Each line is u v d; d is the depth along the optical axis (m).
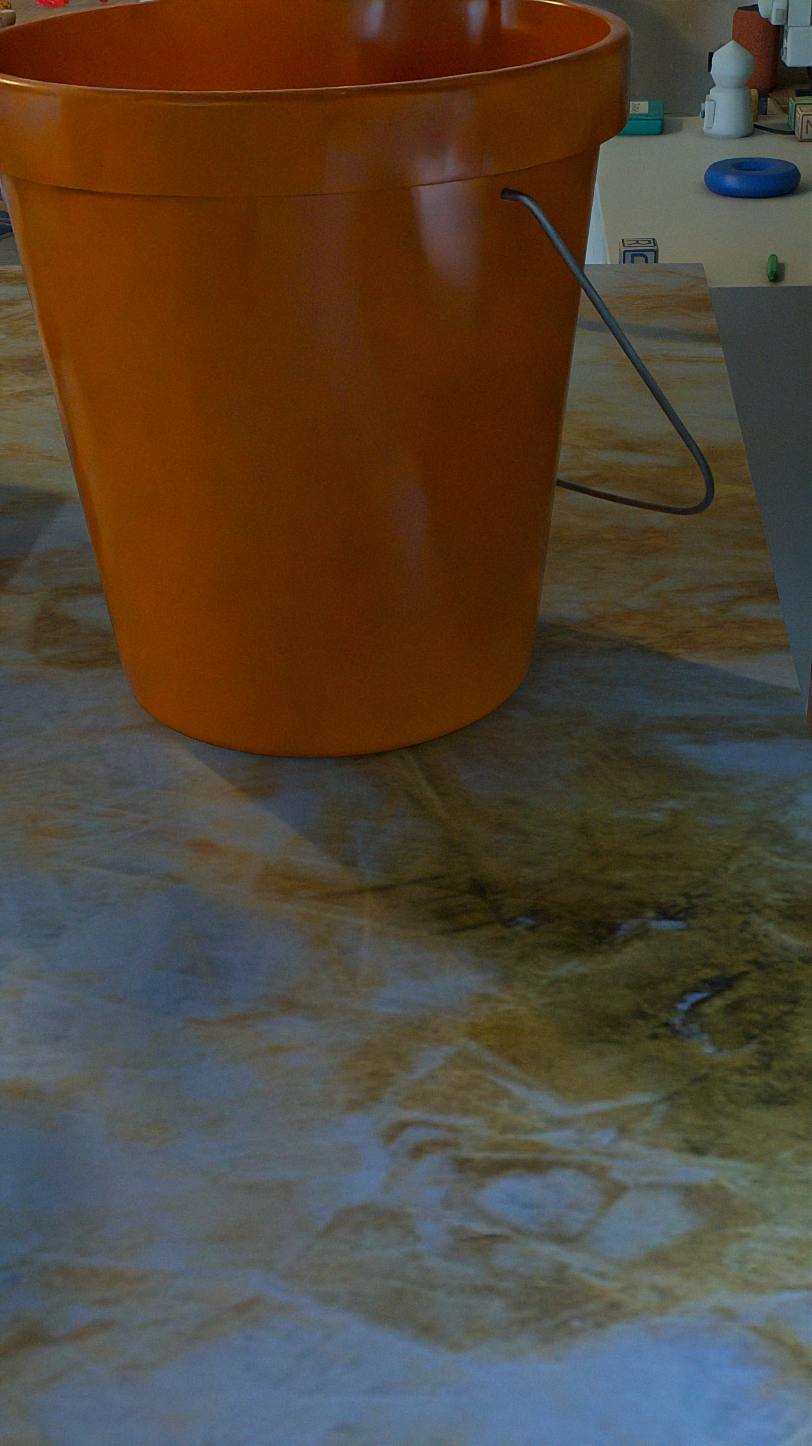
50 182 0.648
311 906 0.680
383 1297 0.511
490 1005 0.625
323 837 0.721
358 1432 0.471
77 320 0.695
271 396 0.675
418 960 0.649
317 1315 0.506
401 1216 0.539
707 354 1.238
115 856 0.714
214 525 0.712
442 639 0.752
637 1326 0.499
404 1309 0.507
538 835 0.718
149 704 0.799
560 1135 0.567
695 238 2.133
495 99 0.628
